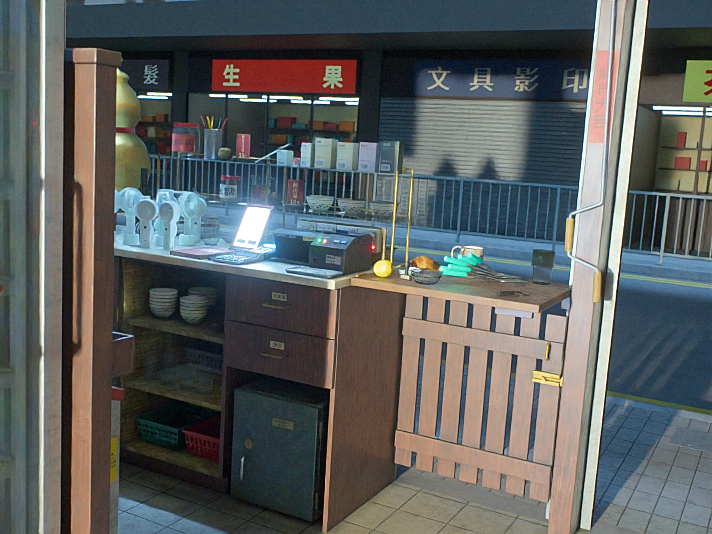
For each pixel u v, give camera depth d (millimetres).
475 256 2664
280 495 2859
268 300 2779
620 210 2763
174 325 3095
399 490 3171
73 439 1753
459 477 3083
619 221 2768
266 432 2861
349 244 2739
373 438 3030
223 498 3004
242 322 2852
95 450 1742
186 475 3123
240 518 2852
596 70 2616
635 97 2703
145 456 3219
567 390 2769
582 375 2739
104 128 1652
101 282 1697
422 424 3136
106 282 1710
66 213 1693
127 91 3495
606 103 2579
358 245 2795
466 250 2851
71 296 1711
